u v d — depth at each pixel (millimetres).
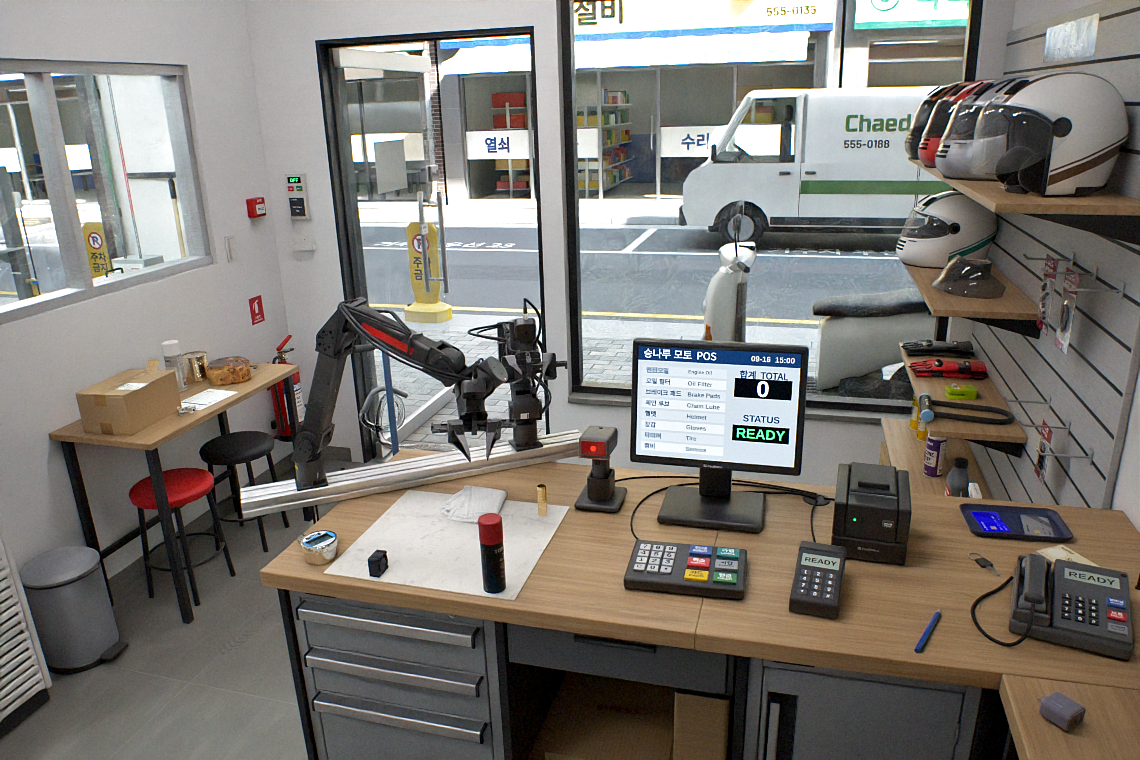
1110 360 1811
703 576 1491
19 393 2741
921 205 2966
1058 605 1343
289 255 4081
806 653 1336
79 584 2680
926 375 2956
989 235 2888
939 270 2908
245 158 3808
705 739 1627
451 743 1673
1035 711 1170
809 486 1892
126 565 3251
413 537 1717
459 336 6736
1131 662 1261
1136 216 1651
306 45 3704
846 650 1323
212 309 3659
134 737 2446
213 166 3602
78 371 2974
